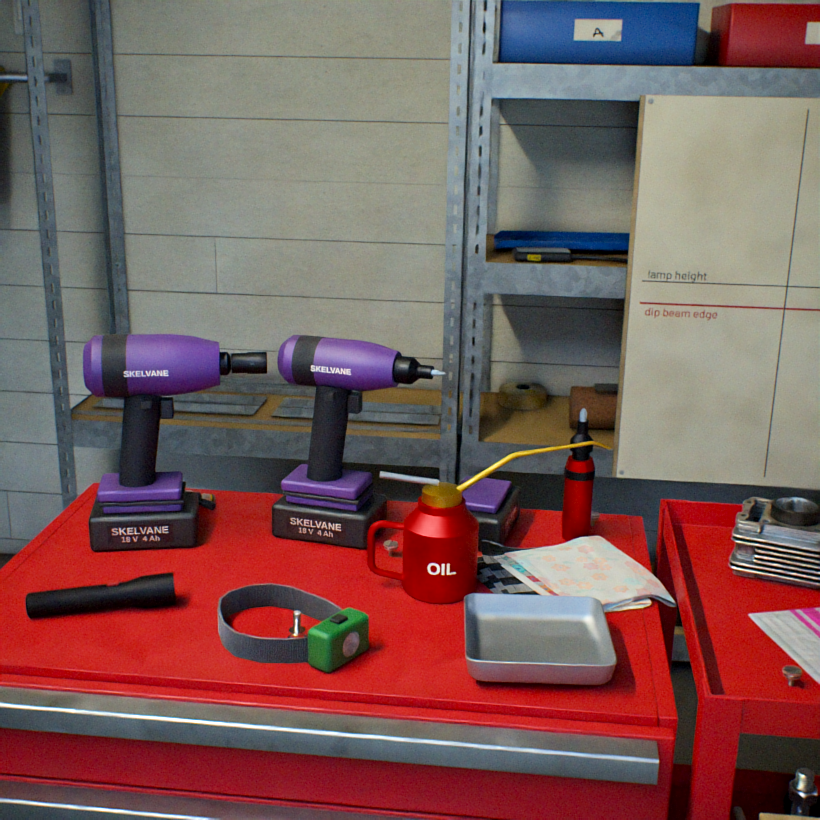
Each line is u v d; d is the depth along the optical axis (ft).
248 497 4.662
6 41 9.015
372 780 3.283
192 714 3.221
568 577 3.907
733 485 9.378
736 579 3.930
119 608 3.734
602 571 3.954
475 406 8.082
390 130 8.854
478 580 3.968
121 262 9.421
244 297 9.409
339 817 3.303
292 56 8.792
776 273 7.460
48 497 10.198
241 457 9.848
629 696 3.272
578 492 4.209
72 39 8.946
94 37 8.839
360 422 8.551
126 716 3.214
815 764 7.546
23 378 9.878
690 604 3.748
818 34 7.211
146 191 9.241
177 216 9.272
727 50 7.314
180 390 4.039
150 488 4.130
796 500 3.997
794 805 4.376
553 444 8.136
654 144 7.311
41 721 3.253
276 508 4.241
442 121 8.785
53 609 3.639
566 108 8.643
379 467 9.717
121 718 3.216
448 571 3.755
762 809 4.570
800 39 7.234
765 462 7.854
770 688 3.262
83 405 8.852
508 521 4.264
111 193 9.254
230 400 8.909
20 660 3.412
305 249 9.224
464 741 3.115
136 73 8.964
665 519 4.253
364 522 4.150
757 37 7.262
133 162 9.181
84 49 8.958
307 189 9.074
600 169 8.747
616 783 3.187
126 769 3.379
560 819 3.245
